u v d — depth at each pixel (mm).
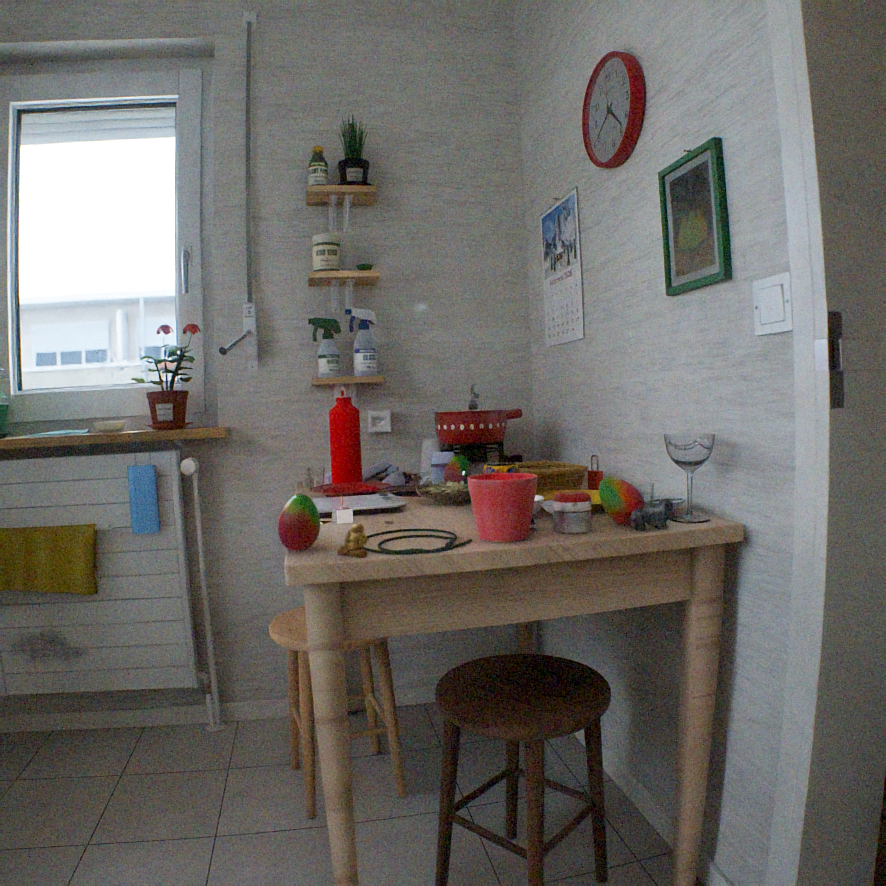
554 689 1099
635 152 1293
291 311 1875
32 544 1642
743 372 1012
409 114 1905
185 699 1877
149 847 1273
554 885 1151
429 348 1962
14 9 1645
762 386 967
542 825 984
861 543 838
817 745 848
